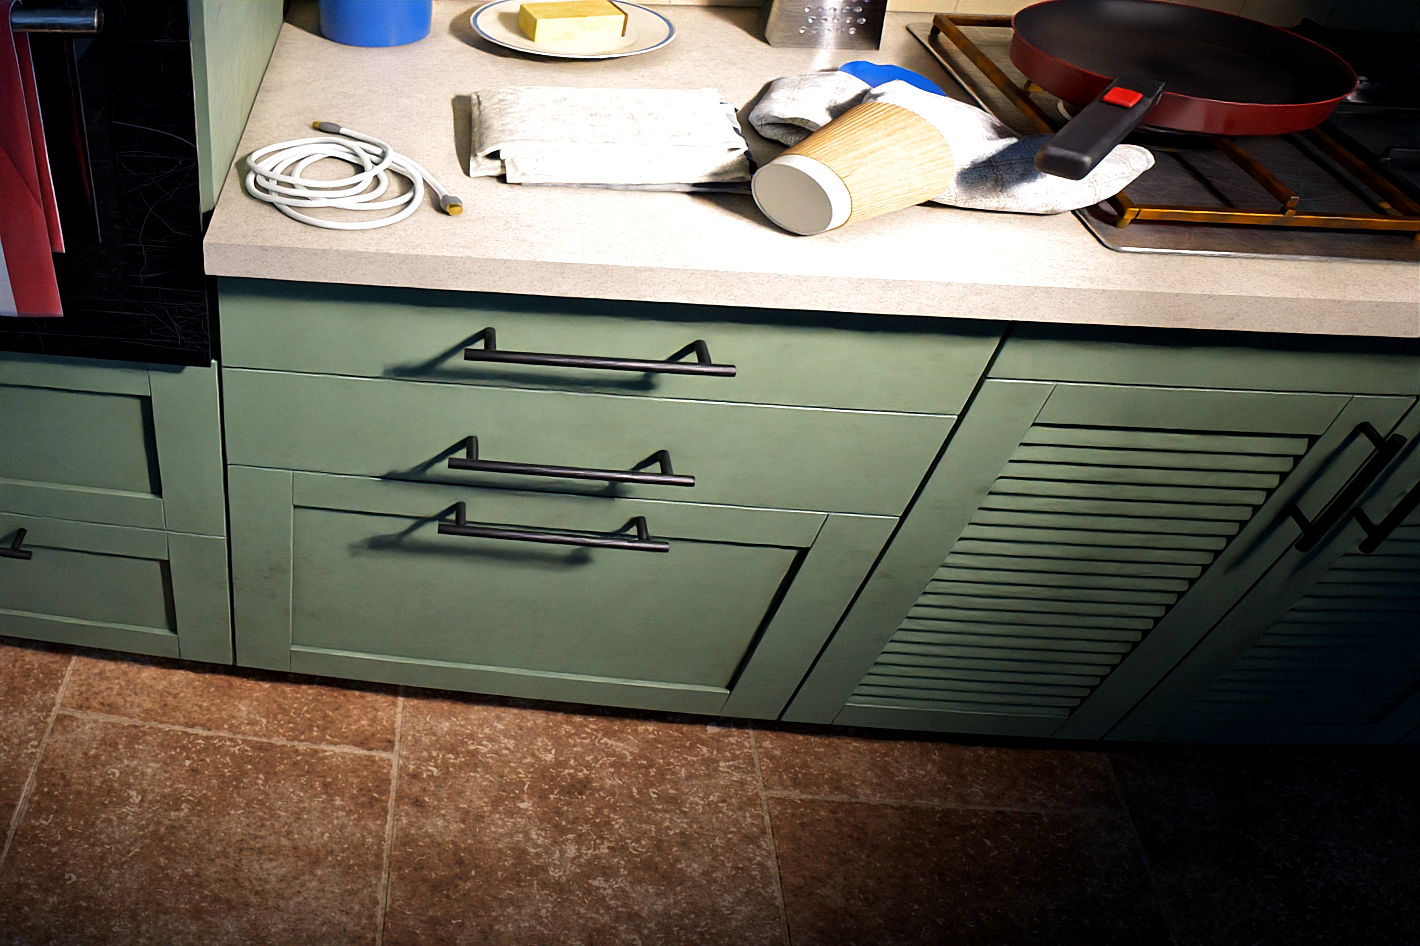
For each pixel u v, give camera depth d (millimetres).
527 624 1224
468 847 1230
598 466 1037
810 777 1266
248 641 1336
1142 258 803
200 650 1370
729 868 1176
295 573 1243
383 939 1141
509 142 973
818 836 1198
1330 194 852
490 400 1011
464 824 1256
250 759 1354
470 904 1168
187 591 1292
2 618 1412
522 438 1033
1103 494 946
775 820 1222
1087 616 1054
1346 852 1066
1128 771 1215
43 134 852
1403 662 1016
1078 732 1167
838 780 1259
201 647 1365
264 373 1044
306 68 1208
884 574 1058
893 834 1188
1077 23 1059
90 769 1354
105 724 1411
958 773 1246
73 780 1341
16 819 1299
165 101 858
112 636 1388
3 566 1348
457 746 1350
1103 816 1169
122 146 891
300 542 1206
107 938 1160
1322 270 770
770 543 1060
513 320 948
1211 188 874
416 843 1239
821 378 923
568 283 865
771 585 1109
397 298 958
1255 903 1038
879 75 1092
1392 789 1123
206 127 912
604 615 1189
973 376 891
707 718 1354
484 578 1186
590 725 1361
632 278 851
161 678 1471
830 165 824
